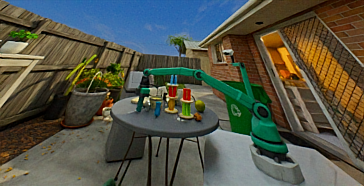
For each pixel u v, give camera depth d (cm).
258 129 56.2
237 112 165.1
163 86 152.1
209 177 43.4
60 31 194.9
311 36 183.4
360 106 130.9
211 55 496.6
